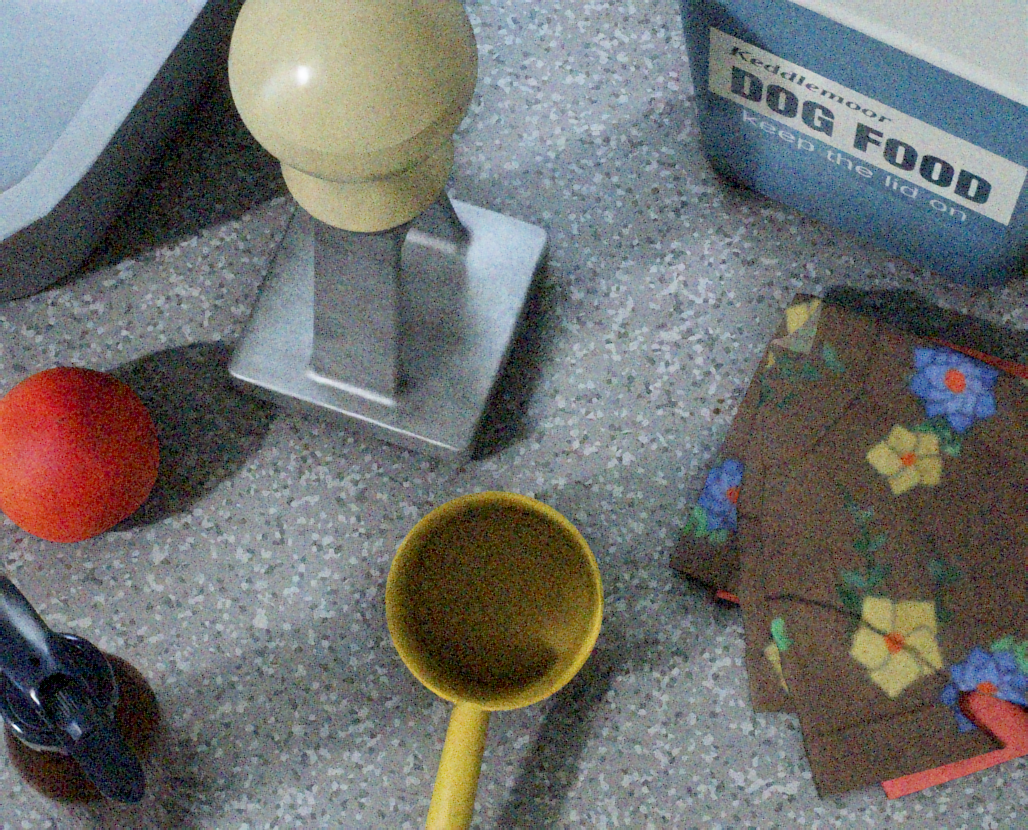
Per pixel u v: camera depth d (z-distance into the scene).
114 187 0.872
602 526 0.861
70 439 0.821
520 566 0.842
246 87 0.697
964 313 0.888
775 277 0.895
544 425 0.875
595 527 0.861
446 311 0.869
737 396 0.878
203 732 0.837
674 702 0.838
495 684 0.836
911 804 0.824
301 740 0.835
